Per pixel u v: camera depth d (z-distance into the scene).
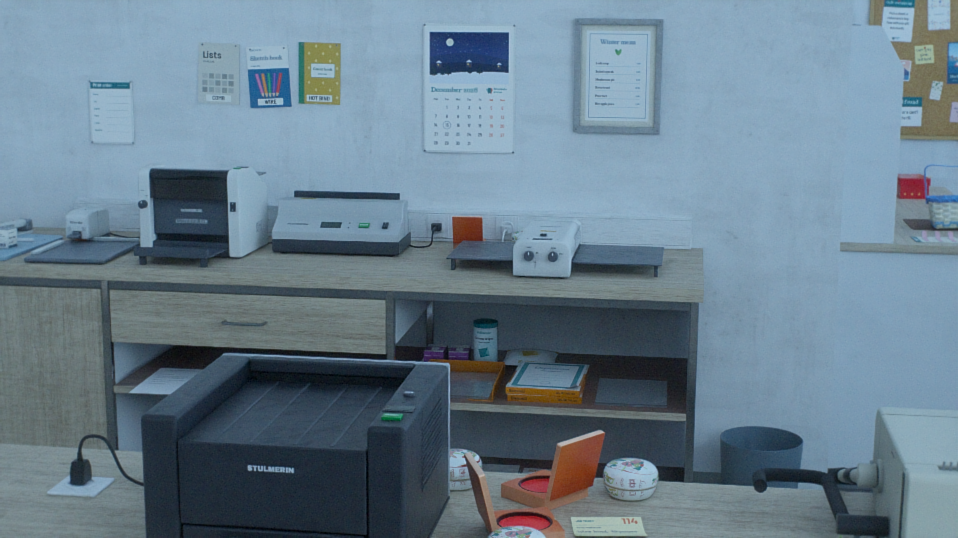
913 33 7.033
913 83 7.078
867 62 4.701
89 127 4.953
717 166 4.644
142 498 2.173
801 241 4.648
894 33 7.046
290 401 2.024
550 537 1.990
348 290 4.200
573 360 4.718
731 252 4.690
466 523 2.079
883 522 1.852
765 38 4.543
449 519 2.094
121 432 4.518
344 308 4.213
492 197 4.779
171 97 4.886
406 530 1.825
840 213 4.611
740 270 4.697
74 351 4.375
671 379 4.488
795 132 4.585
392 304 4.185
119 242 4.631
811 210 4.624
